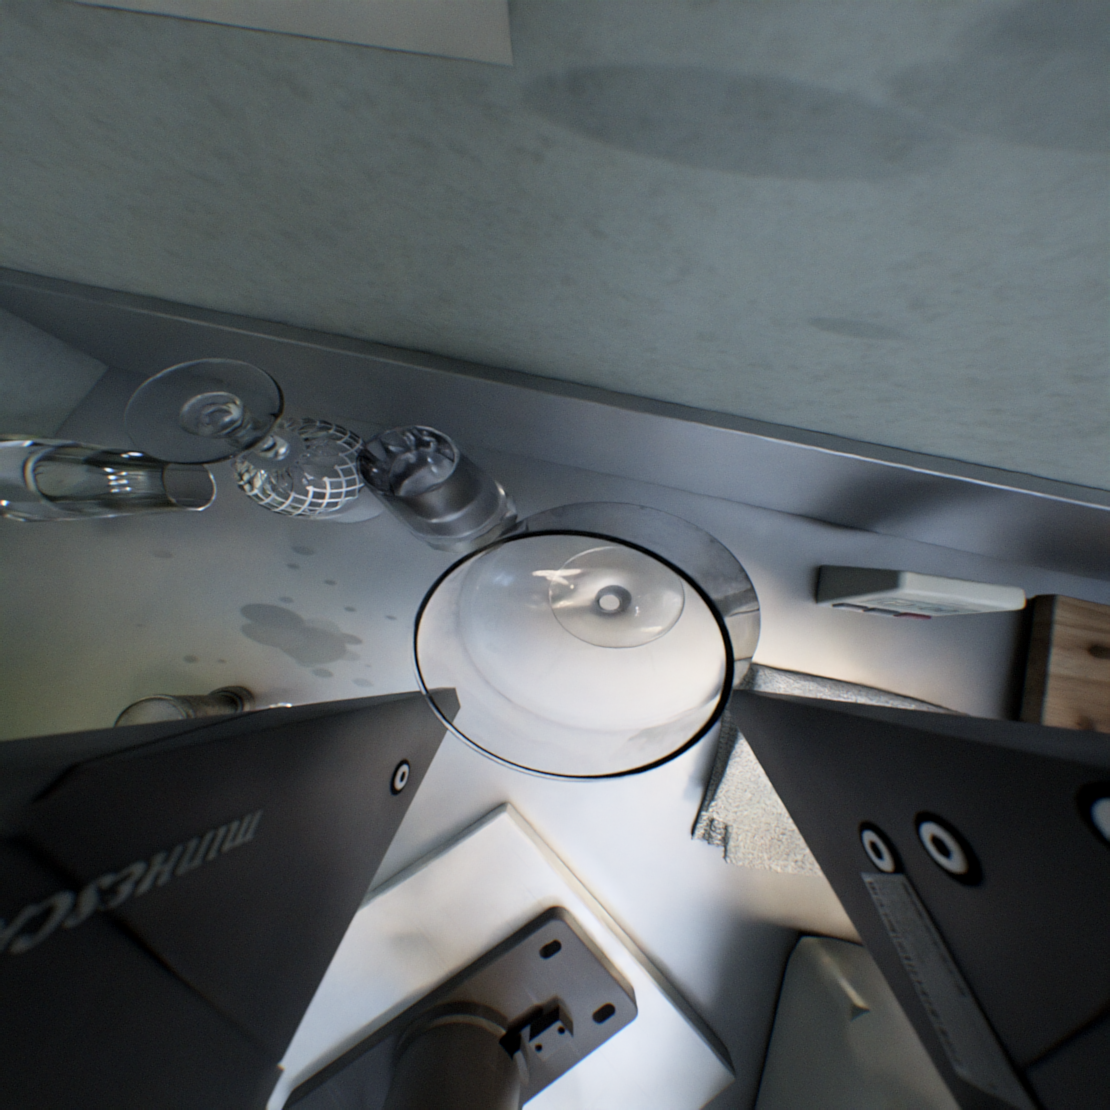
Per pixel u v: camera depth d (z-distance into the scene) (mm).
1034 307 122
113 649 281
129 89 123
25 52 119
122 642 282
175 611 288
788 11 78
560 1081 208
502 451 317
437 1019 202
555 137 108
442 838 250
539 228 136
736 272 134
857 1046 174
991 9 73
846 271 125
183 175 149
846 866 63
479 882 231
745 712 102
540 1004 209
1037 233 104
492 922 226
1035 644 263
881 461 204
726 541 296
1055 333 129
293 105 116
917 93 85
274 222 160
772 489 266
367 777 70
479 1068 183
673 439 231
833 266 125
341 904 62
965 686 270
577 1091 207
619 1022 206
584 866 246
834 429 206
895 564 291
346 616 285
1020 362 142
